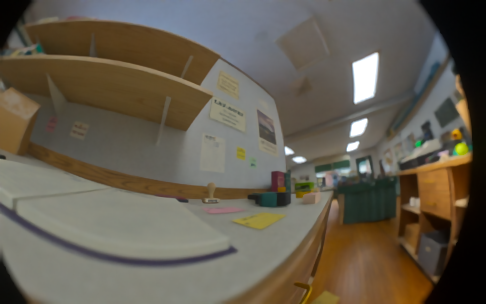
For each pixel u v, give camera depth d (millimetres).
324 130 2313
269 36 787
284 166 1005
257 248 75
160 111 344
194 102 312
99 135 253
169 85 238
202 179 500
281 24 586
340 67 762
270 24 626
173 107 330
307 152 4578
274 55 1043
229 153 627
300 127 2699
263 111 991
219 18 626
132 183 301
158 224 81
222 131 632
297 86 1448
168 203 192
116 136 304
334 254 553
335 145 3405
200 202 358
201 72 467
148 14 384
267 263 51
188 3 399
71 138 155
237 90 824
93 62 82
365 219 756
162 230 71
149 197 209
